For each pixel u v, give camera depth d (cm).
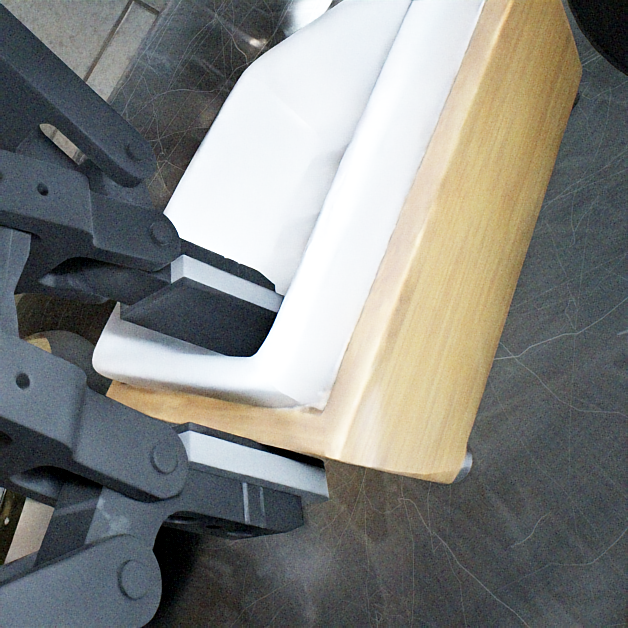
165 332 16.1
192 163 21.7
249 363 12.4
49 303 58.9
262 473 12.9
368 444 11.6
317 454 11.5
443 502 22.3
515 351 22.5
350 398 11.6
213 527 13.3
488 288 13.8
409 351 12.3
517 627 18.5
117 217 13.8
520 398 21.6
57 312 59.2
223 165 21.4
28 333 60.1
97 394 11.6
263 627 26.8
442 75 14.7
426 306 12.6
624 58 18.4
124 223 13.8
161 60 50.8
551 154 15.5
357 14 18.4
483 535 20.6
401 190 13.8
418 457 12.3
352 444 11.3
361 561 24.1
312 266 12.6
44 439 10.3
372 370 11.7
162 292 14.6
